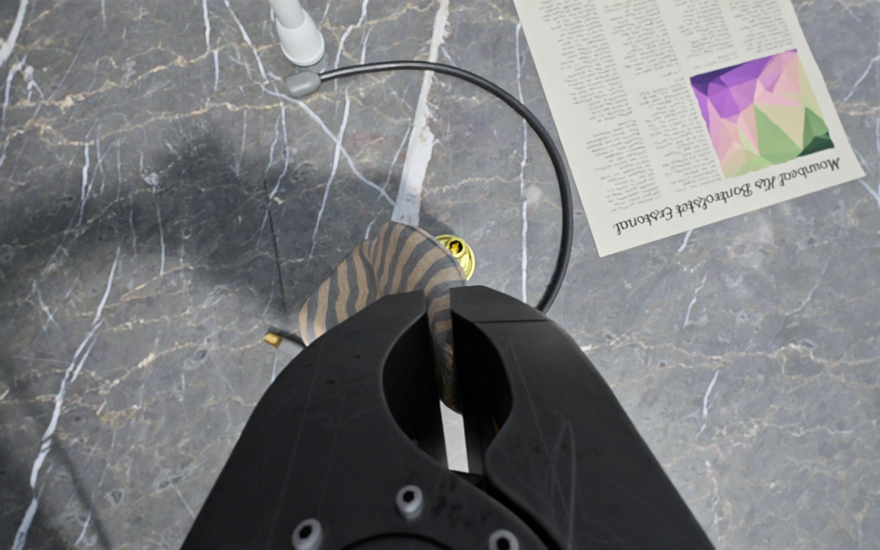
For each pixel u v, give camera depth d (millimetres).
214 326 225
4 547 207
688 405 241
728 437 241
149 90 234
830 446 245
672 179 253
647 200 251
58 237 223
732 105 261
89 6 236
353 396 65
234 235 230
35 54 231
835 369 250
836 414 247
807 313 252
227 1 243
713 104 260
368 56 246
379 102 244
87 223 225
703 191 254
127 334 221
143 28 238
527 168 247
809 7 273
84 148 229
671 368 242
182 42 238
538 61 254
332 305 213
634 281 246
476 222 242
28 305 219
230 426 221
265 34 243
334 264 233
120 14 237
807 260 255
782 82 265
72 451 214
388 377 76
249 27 242
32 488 211
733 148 258
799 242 256
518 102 245
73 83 232
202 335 224
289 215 234
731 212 254
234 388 223
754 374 246
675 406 240
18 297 219
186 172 232
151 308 223
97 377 218
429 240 146
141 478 215
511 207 244
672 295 247
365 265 223
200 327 224
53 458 213
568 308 241
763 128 261
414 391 95
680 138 256
